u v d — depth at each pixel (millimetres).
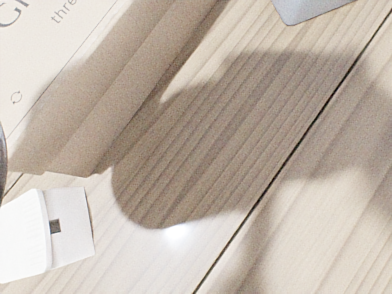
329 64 161
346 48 162
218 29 175
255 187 149
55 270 151
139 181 157
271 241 141
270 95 160
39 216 126
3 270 142
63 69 104
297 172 148
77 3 111
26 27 111
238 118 159
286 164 150
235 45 171
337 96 156
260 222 144
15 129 100
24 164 107
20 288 151
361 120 151
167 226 149
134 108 162
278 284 136
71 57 105
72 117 116
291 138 153
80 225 149
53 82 103
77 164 143
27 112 101
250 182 150
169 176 156
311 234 140
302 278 136
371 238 136
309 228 141
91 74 112
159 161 159
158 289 142
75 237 144
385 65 157
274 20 172
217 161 155
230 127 159
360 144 148
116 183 159
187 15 156
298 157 150
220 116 161
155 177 157
